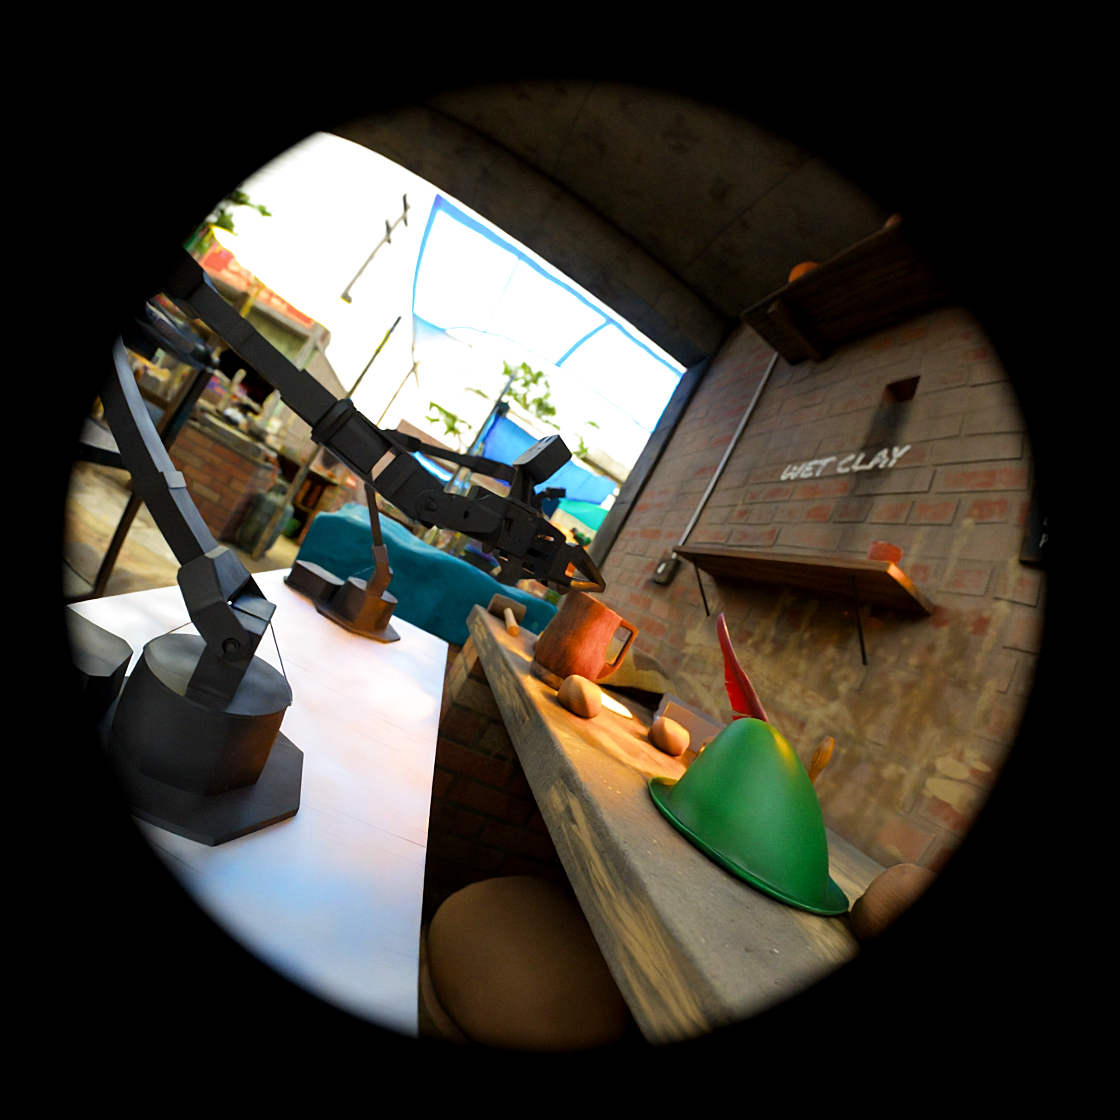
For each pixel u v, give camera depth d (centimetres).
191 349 106.9
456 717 115.0
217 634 28.1
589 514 503.6
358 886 30.0
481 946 78.9
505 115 193.7
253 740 30.8
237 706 29.8
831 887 42.0
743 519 159.3
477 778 118.2
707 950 22.9
